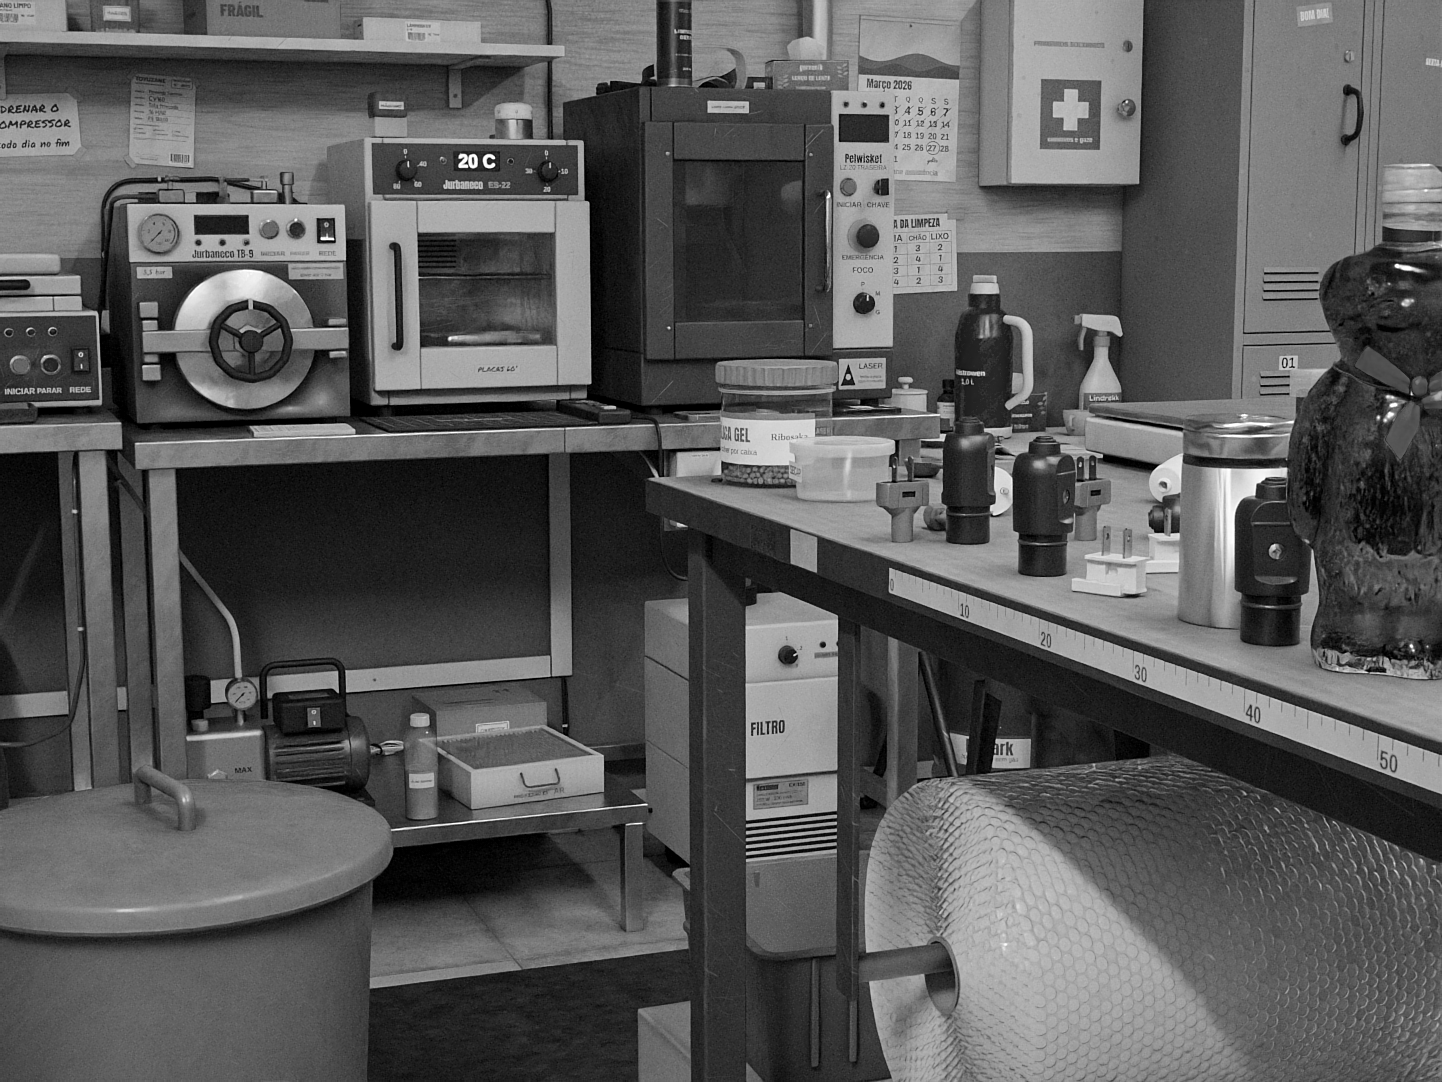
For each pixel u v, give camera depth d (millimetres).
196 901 1797
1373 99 3940
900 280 4093
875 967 1605
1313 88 3892
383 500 3801
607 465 3939
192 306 3153
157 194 3203
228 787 2105
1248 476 1121
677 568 4014
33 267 3130
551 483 3894
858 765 1572
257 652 3758
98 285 3582
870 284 3542
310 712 3302
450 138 3756
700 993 1868
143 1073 1827
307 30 3421
